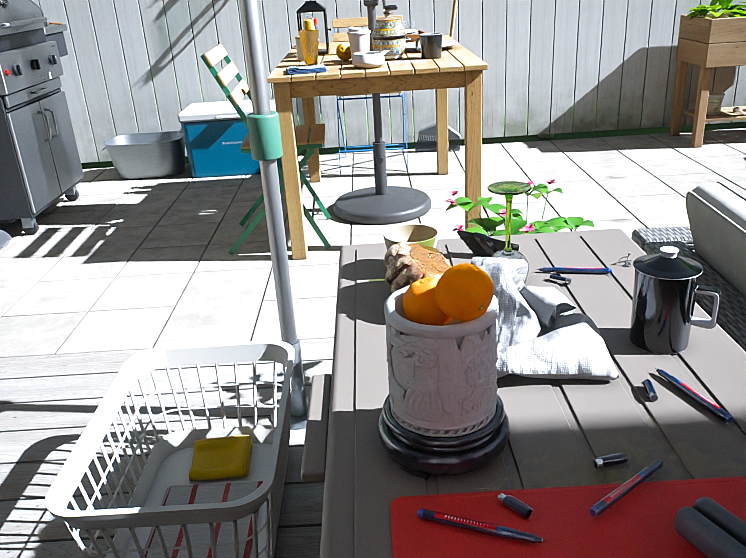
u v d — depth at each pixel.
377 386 0.944
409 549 0.675
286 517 1.532
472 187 2.792
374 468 0.789
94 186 4.157
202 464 1.675
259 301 2.557
